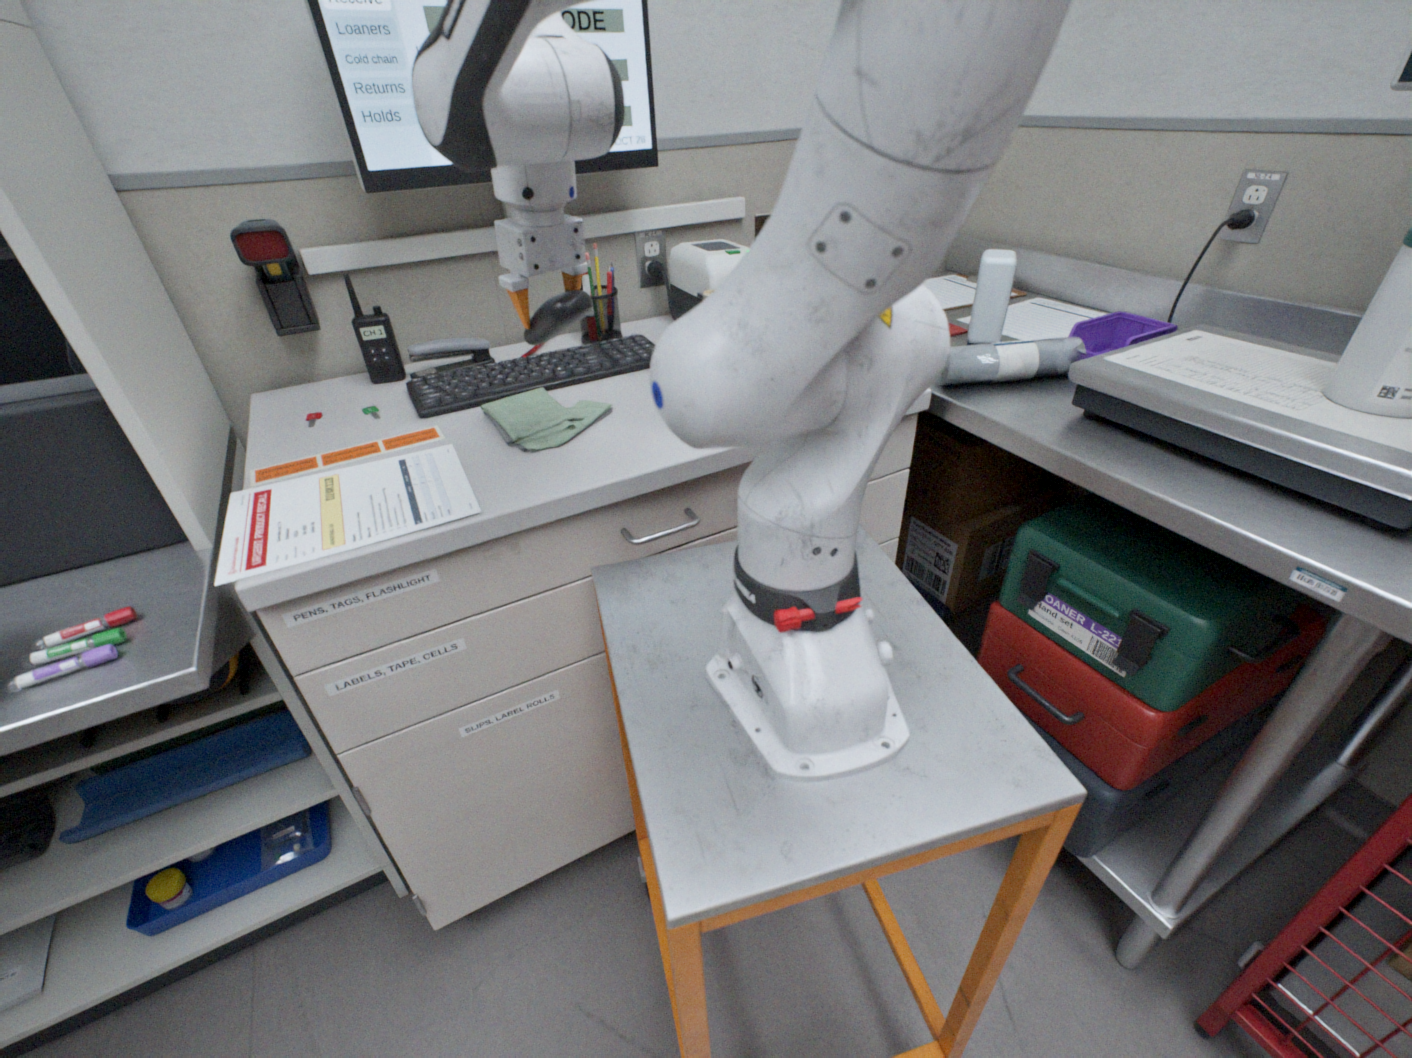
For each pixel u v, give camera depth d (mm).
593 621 984
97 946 1142
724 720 649
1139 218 1379
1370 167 1070
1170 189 1316
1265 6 1125
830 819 558
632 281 1414
